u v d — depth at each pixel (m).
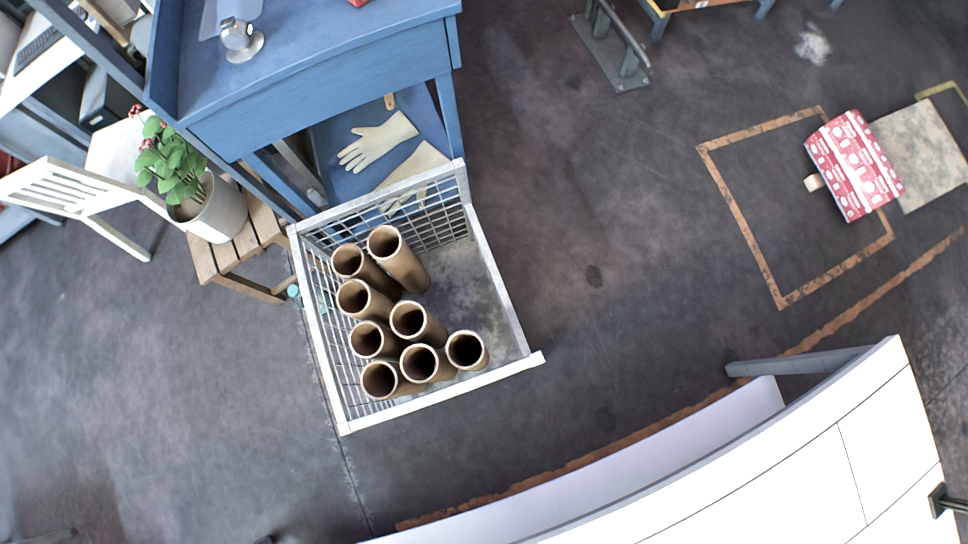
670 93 1.642
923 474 0.539
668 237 1.472
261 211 1.080
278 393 1.395
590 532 0.582
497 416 1.342
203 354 1.446
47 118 1.312
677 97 1.636
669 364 1.352
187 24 0.597
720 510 0.573
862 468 0.561
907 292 1.341
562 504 1.046
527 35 1.759
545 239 1.494
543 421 1.329
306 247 0.969
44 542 1.071
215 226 0.972
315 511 1.276
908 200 1.429
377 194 0.894
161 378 1.427
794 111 1.601
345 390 1.389
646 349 1.371
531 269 1.468
